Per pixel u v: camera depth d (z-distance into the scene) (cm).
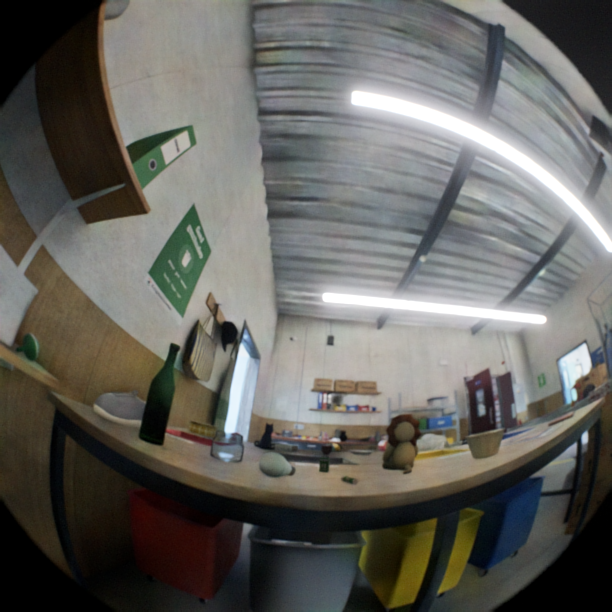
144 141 47.8
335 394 426.0
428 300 439.5
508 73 67.6
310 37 108.1
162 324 100.1
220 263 169.1
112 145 27.6
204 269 143.0
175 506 74.8
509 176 178.5
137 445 32.6
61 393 37.2
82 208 40.4
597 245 159.8
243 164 181.4
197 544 40.7
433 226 270.6
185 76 64.0
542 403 340.9
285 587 32.4
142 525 39.9
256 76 148.0
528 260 287.3
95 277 54.8
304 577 35.8
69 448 33.6
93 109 18.5
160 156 43.0
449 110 147.2
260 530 59.5
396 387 431.5
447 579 23.7
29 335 18.1
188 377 128.4
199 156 107.5
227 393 188.5
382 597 27.9
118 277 66.9
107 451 29.7
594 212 123.4
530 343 448.7
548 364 355.8
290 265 400.8
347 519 27.4
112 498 43.9
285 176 256.2
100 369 57.5
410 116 168.6
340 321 517.9
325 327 508.8
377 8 61.4
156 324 94.9
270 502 27.4
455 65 96.8
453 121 121.9
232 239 188.3
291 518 27.7
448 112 149.7
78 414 30.4
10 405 14.8
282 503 27.4
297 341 488.8
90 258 51.3
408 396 419.5
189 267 122.5
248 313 266.8
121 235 65.0
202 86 81.7
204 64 71.7
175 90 63.5
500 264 314.0
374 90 152.5
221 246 166.7
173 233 100.8
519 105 95.3
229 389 191.2
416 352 474.8
